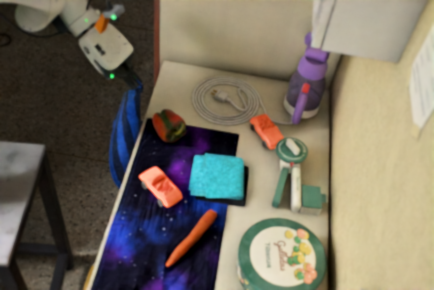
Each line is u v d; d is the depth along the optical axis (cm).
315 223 123.5
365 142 105.3
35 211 216.7
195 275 111.9
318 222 123.8
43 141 241.0
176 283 110.3
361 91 116.6
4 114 249.3
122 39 126.3
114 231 116.9
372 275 85.9
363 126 109.3
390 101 93.0
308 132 142.5
